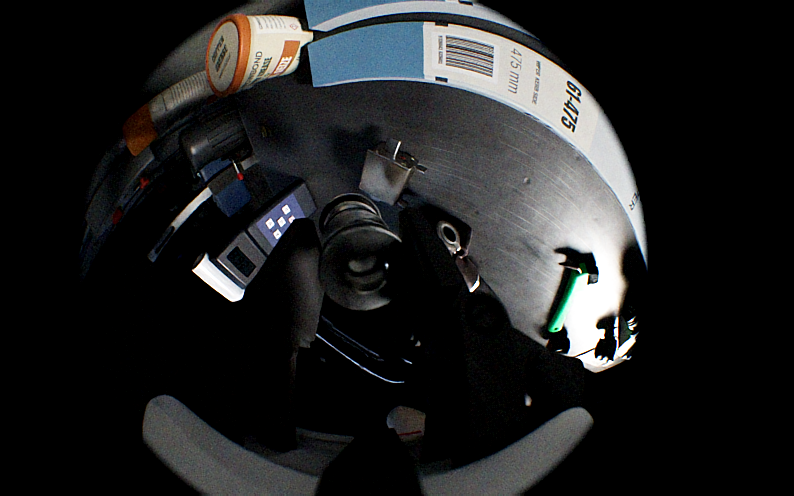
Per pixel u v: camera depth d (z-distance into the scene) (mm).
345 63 65
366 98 106
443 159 122
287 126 173
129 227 705
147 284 914
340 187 227
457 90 64
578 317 90
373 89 95
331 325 1980
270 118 170
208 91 62
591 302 63
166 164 486
